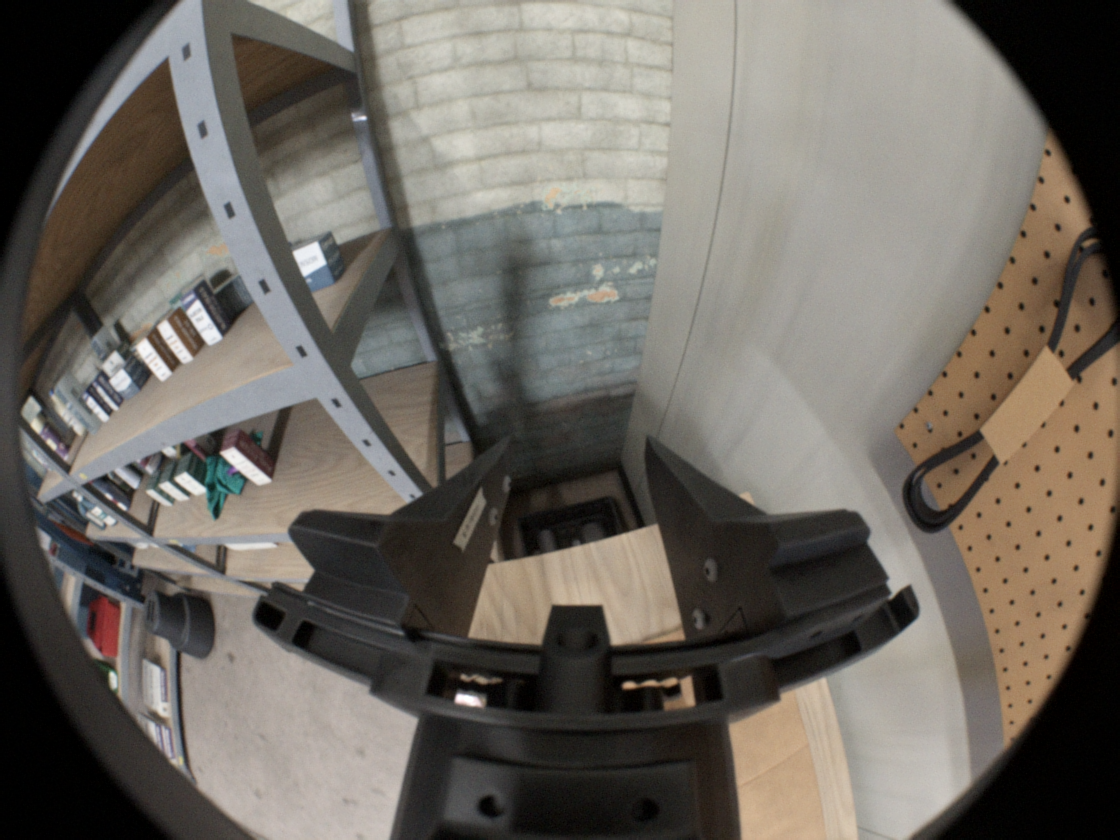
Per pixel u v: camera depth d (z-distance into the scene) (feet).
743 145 1.103
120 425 0.762
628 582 1.450
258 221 0.489
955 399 0.424
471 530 0.287
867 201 0.629
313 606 0.176
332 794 1.570
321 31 0.582
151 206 0.710
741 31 0.615
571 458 4.560
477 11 0.804
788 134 0.815
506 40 1.003
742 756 0.743
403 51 0.909
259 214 0.487
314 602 0.174
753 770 0.669
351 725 2.497
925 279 0.515
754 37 0.588
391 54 0.902
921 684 0.379
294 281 0.686
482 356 2.876
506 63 1.140
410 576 0.190
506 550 4.405
